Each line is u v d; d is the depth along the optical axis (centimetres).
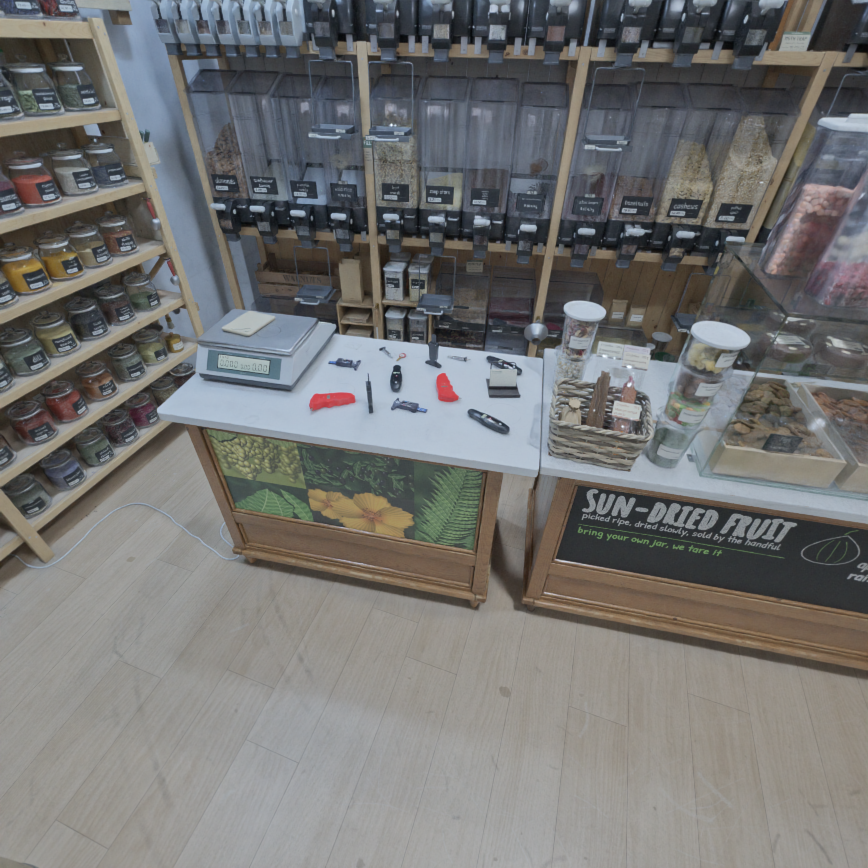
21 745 144.2
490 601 183.9
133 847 126.5
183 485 228.7
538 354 284.7
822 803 136.3
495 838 129.1
